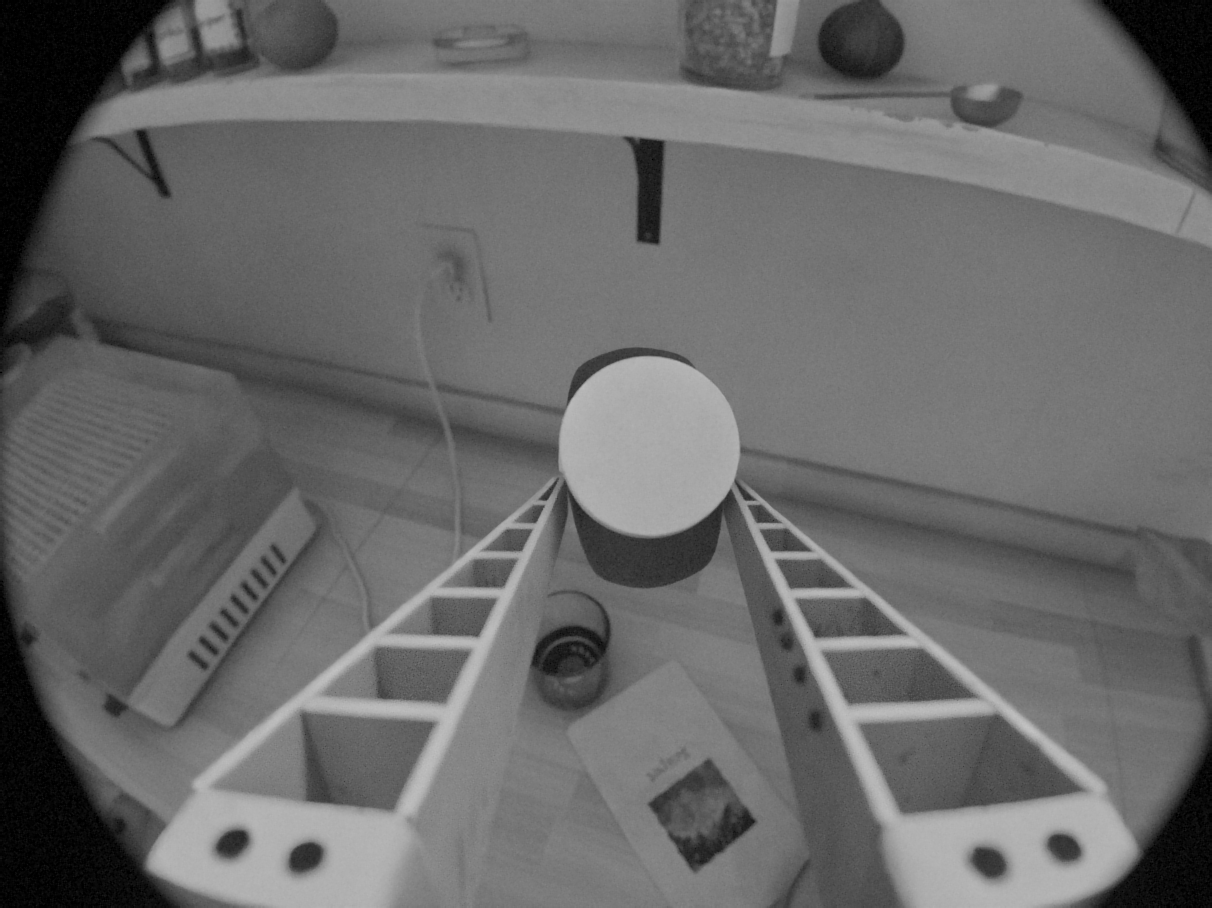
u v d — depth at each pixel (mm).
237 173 620
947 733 70
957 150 266
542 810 473
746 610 614
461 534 678
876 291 522
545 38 445
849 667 85
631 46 426
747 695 549
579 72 351
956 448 618
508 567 117
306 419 817
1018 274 470
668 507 143
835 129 277
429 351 744
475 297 651
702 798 481
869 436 642
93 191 699
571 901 424
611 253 572
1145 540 506
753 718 533
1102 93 354
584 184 528
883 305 529
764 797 481
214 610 524
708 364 634
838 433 651
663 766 500
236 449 520
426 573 639
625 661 572
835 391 613
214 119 365
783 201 489
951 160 270
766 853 449
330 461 758
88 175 679
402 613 94
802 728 84
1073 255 443
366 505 706
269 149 586
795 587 117
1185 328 447
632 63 374
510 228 583
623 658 574
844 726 67
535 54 399
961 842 50
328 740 72
